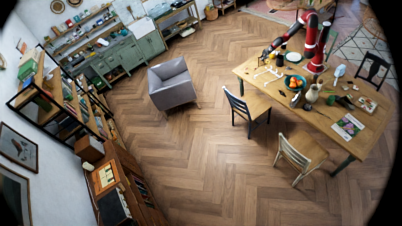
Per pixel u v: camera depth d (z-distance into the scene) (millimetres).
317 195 1983
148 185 2635
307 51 1836
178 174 2619
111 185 1887
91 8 3482
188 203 2342
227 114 3017
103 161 2113
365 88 1810
